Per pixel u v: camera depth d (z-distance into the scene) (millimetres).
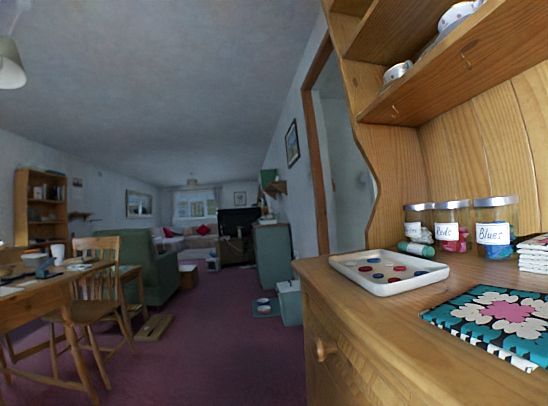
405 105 416
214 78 1788
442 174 479
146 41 1173
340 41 543
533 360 64
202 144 3548
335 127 2328
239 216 4312
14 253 1455
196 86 1870
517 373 66
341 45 542
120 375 917
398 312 186
